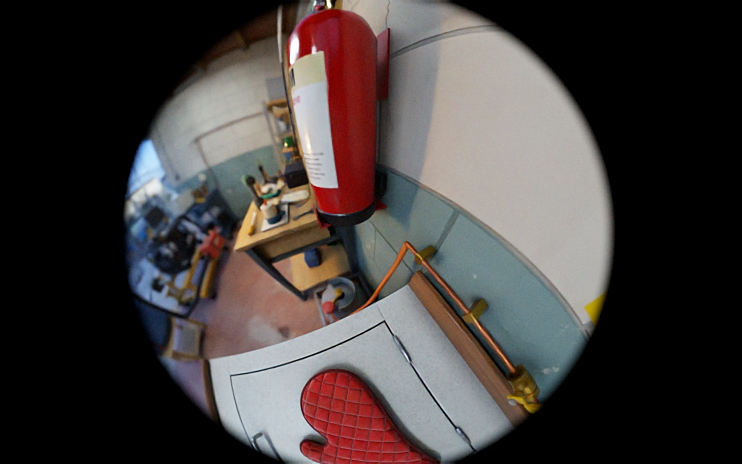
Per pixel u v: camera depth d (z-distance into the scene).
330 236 0.822
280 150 1.678
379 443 0.067
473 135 0.105
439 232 0.210
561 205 0.052
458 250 0.183
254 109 1.100
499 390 0.088
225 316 0.824
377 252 0.535
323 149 0.170
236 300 0.968
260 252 0.606
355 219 0.275
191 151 0.866
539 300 0.078
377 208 0.331
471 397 0.114
